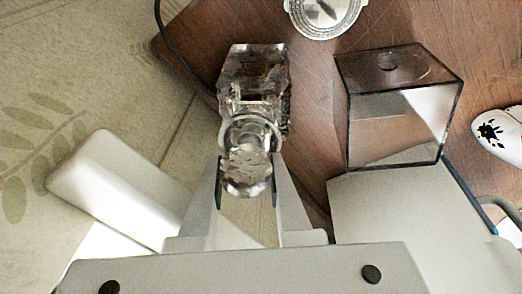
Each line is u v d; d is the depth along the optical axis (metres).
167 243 0.116
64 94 0.176
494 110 0.274
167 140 0.236
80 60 0.198
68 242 0.142
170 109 0.258
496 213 0.383
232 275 0.089
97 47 0.217
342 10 0.201
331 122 0.297
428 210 0.250
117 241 0.171
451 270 0.209
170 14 0.340
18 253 0.124
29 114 0.154
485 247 0.207
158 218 0.153
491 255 0.202
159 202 0.153
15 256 0.122
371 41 0.239
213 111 0.322
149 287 0.086
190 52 0.253
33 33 0.177
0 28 0.161
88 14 0.225
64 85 0.179
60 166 0.136
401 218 0.259
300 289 0.086
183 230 0.124
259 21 0.233
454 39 0.234
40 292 0.124
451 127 0.293
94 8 0.234
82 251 0.182
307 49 0.246
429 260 0.222
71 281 0.088
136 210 0.148
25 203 0.134
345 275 0.090
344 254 0.095
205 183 0.148
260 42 0.244
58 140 0.160
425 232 0.239
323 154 0.327
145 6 0.301
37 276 0.126
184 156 0.245
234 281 0.088
